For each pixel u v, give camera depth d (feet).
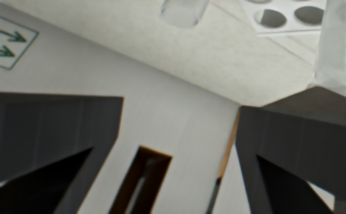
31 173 0.244
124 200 2.154
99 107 0.269
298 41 1.462
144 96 1.592
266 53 1.537
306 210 0.258
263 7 0.901
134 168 2.255
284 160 0.245
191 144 1.604
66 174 0.247
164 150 1.535
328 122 0.203
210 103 1.735
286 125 0.251
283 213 0.251
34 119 0.182
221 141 1.680
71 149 0.232
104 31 1.534
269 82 1.675
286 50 1.515
